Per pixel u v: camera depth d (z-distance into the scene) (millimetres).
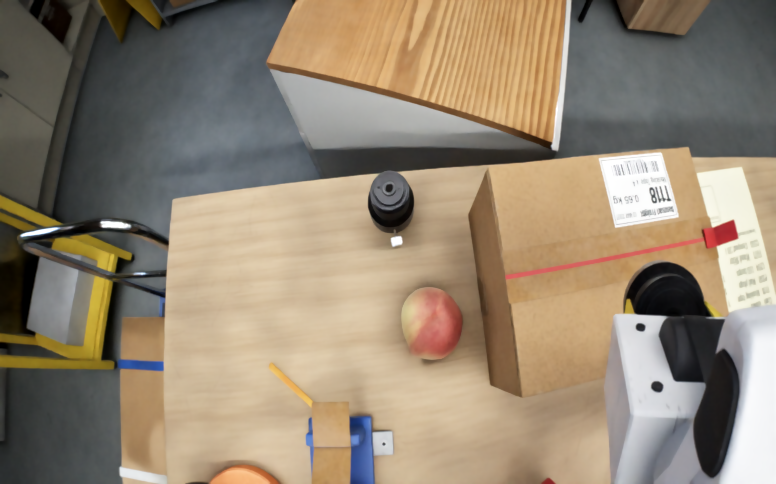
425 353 449
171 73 1712
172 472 483
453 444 476
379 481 470
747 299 480
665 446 127
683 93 1516
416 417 488
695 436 90
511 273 375
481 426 479
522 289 371
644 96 1520
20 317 1261
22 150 1332
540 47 698
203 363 520
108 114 1694
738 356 75
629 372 155
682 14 1435
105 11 1582
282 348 519
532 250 379
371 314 523
